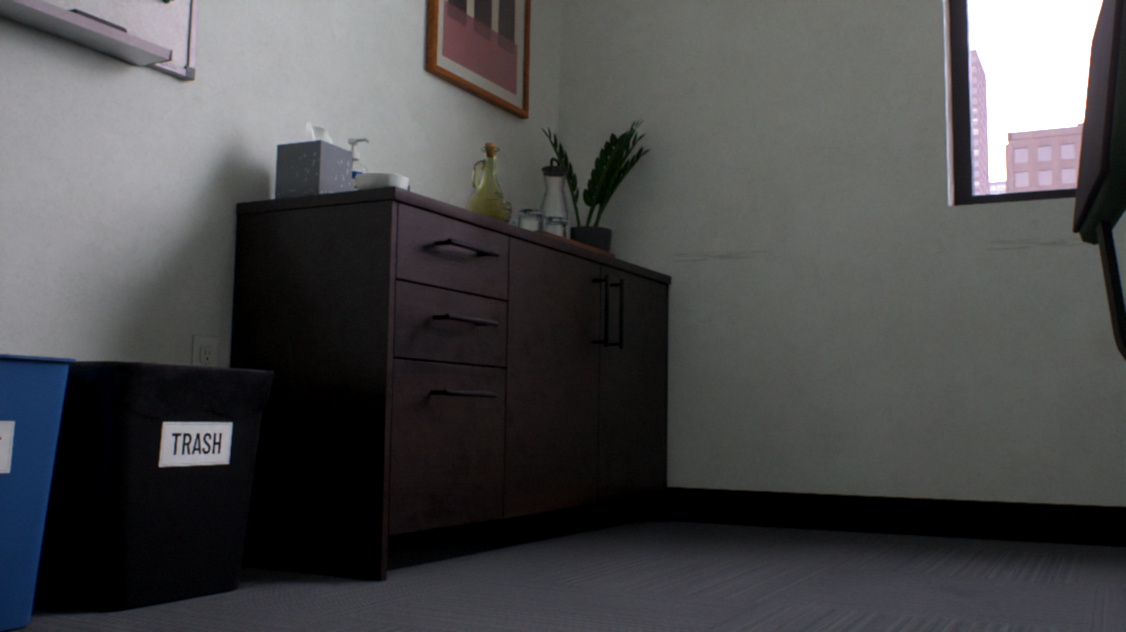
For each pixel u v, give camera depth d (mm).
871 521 2949
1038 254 2814
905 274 2970
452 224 2219
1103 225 1225
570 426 2665
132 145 1989
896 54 3035
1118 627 1610
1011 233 2850
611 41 3465
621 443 2932
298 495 2078
